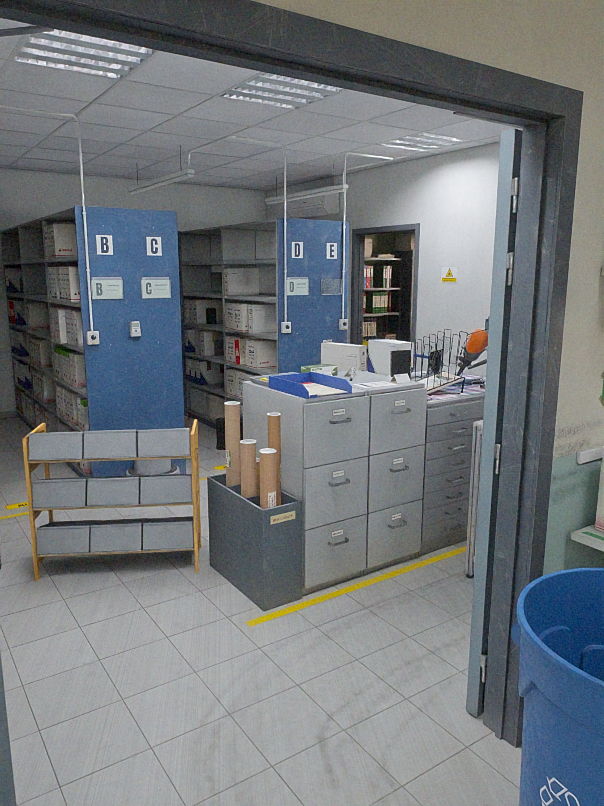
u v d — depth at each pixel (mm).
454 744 2184
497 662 2193
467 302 5776
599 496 2118
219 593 3214
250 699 2413
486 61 1574
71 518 4193
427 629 2894
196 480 3659
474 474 3269
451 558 3614
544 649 1406
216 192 8029
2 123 4683
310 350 5507
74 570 3460
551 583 1751
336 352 4432
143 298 4595
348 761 2107
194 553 3672
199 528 3719
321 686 2491
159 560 3582
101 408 4557
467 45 1530
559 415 2004
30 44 3061
